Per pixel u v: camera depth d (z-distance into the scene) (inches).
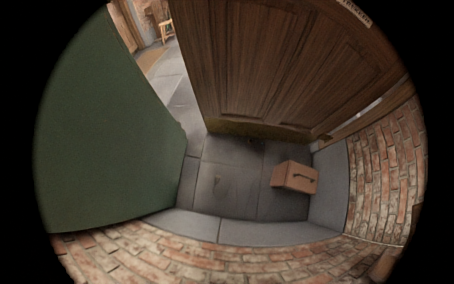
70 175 3.55
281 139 33.44
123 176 11.57
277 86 15.80
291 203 31.05
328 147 26.21
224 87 17.88
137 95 11.52
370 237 7.06
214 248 13.26
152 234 12.47
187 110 37.33
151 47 53.16
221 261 10.32
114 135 9.37
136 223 13.45
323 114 18.51
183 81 40.90
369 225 8.57
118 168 10.60
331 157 24.66
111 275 2.48
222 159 33.69
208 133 35.44
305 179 22.95
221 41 9.65
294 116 21.97
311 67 10.03
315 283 4.89
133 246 7.91
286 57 10.38
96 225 5.90
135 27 30.21
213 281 6.72
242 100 20.26
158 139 19.37
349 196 16.52
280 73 13.20
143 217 16.31
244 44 9.61
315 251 11.18
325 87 12.34
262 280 7.13
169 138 23.44
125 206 11.65
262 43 9.07
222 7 5.12
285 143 35.28
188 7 4.50
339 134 21.55
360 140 15.02
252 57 11.33
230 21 6.74
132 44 42.13
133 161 13.48
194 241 14.28
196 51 10.62
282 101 18.22
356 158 16.14
